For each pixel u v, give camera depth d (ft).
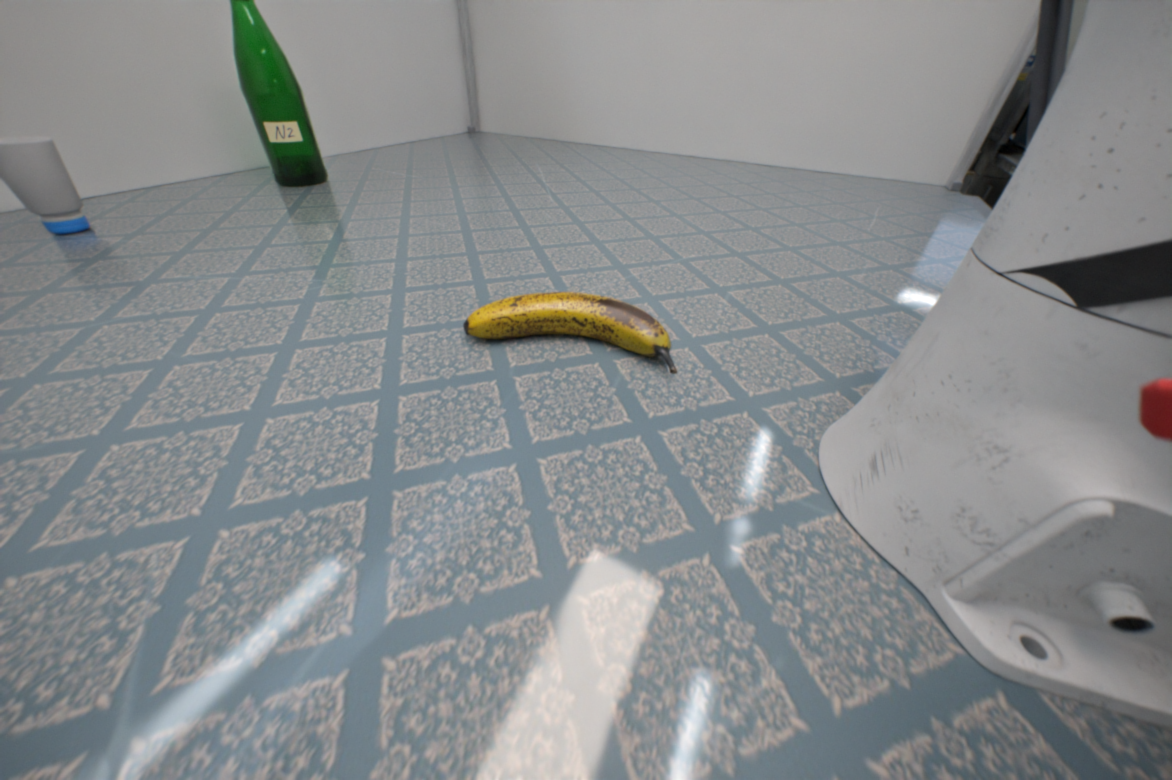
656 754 0.488
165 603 0.605
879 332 1.284
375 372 1.055
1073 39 15.453
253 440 0.861
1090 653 0.558
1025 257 0.506
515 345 1.171
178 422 0.896
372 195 2.355
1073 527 0.486
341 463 0.819
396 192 2.419
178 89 2.352
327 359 1.094
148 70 2.228
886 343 1.233
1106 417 0.472
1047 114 0.512
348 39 3.076
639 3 3.234
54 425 0.880
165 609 0.599
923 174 2.962
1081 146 0.452
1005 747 0.502
